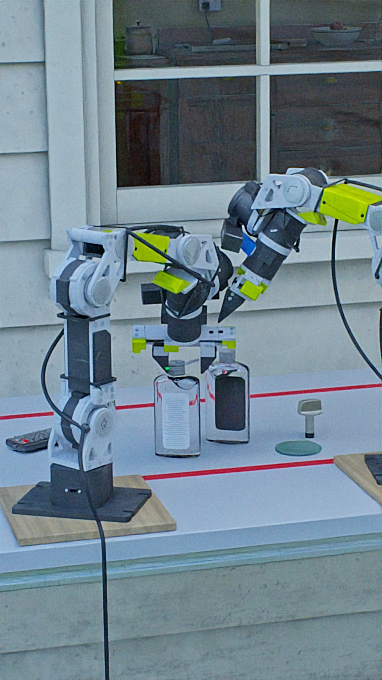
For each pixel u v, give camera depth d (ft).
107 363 8.253
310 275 11.464
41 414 10.105
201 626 11.839
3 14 10.579
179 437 9.209
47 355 8.416
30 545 8.008
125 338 11.268
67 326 8.256
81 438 8.107
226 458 9.249
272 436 9.627
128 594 11.681
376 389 10.546
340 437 9.593
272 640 12.044
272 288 11.410
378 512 8.389
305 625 12.091
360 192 8.763
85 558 8.042
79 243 8.268
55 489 8.297
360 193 8.745
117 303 11.165
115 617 11.679
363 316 11.655
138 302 11.199
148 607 11.727
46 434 9.494
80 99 10.734
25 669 11.631
